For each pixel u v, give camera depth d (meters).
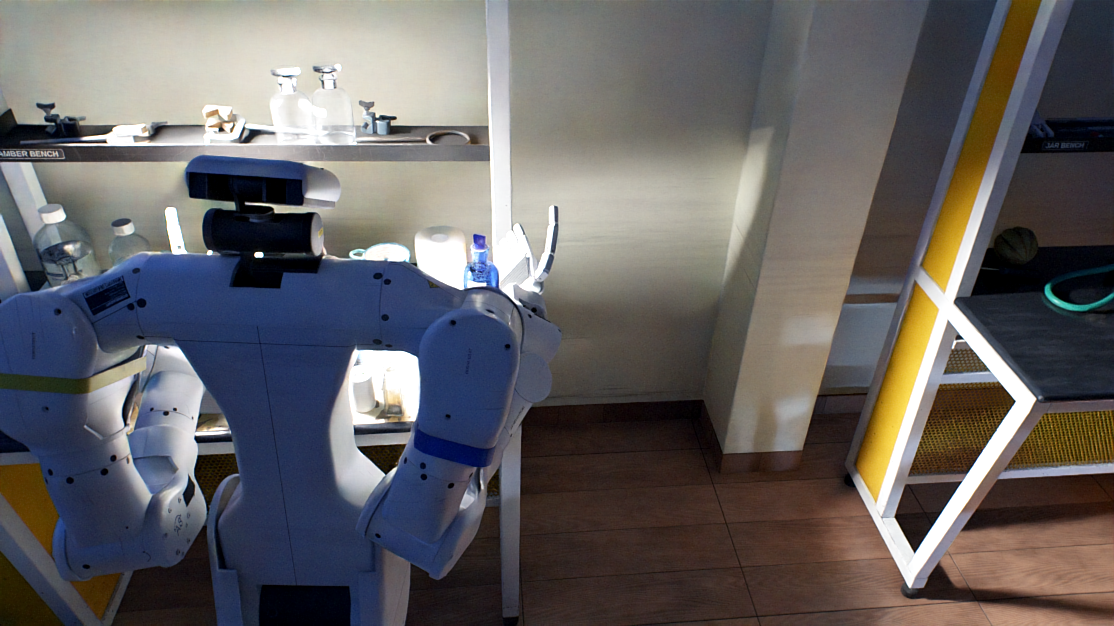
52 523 1.710
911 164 2.215
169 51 1.831
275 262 0.865
